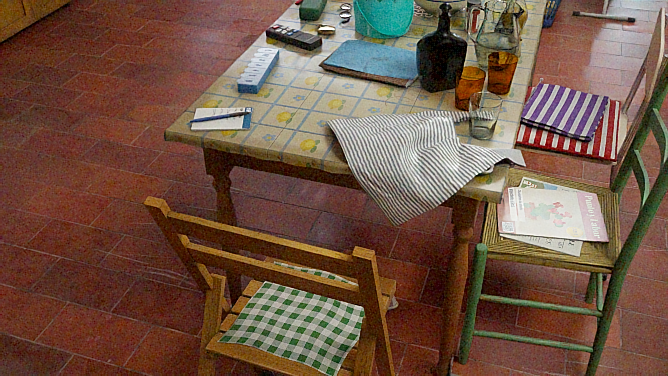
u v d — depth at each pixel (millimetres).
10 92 3347
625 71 3508
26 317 2168
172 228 1297
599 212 1865
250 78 1800
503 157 1490
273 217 2566
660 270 2332
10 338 2099
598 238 1779
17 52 3705
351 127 1582
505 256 1757
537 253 1745
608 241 1769
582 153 2057
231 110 1706
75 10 4172
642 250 2413
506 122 1666
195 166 2836
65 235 2486
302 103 1743
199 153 2913
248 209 2605
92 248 2429
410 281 2292
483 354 2044
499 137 1612
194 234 1294
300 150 1570
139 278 2307
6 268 2348
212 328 1539
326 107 1726
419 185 1473
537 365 2011
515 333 2110
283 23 2146
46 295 2247
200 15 4104
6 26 3729
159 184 2735
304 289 1340
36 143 2979
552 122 2141
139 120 3132
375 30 2031
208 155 1738
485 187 1454
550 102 2248
